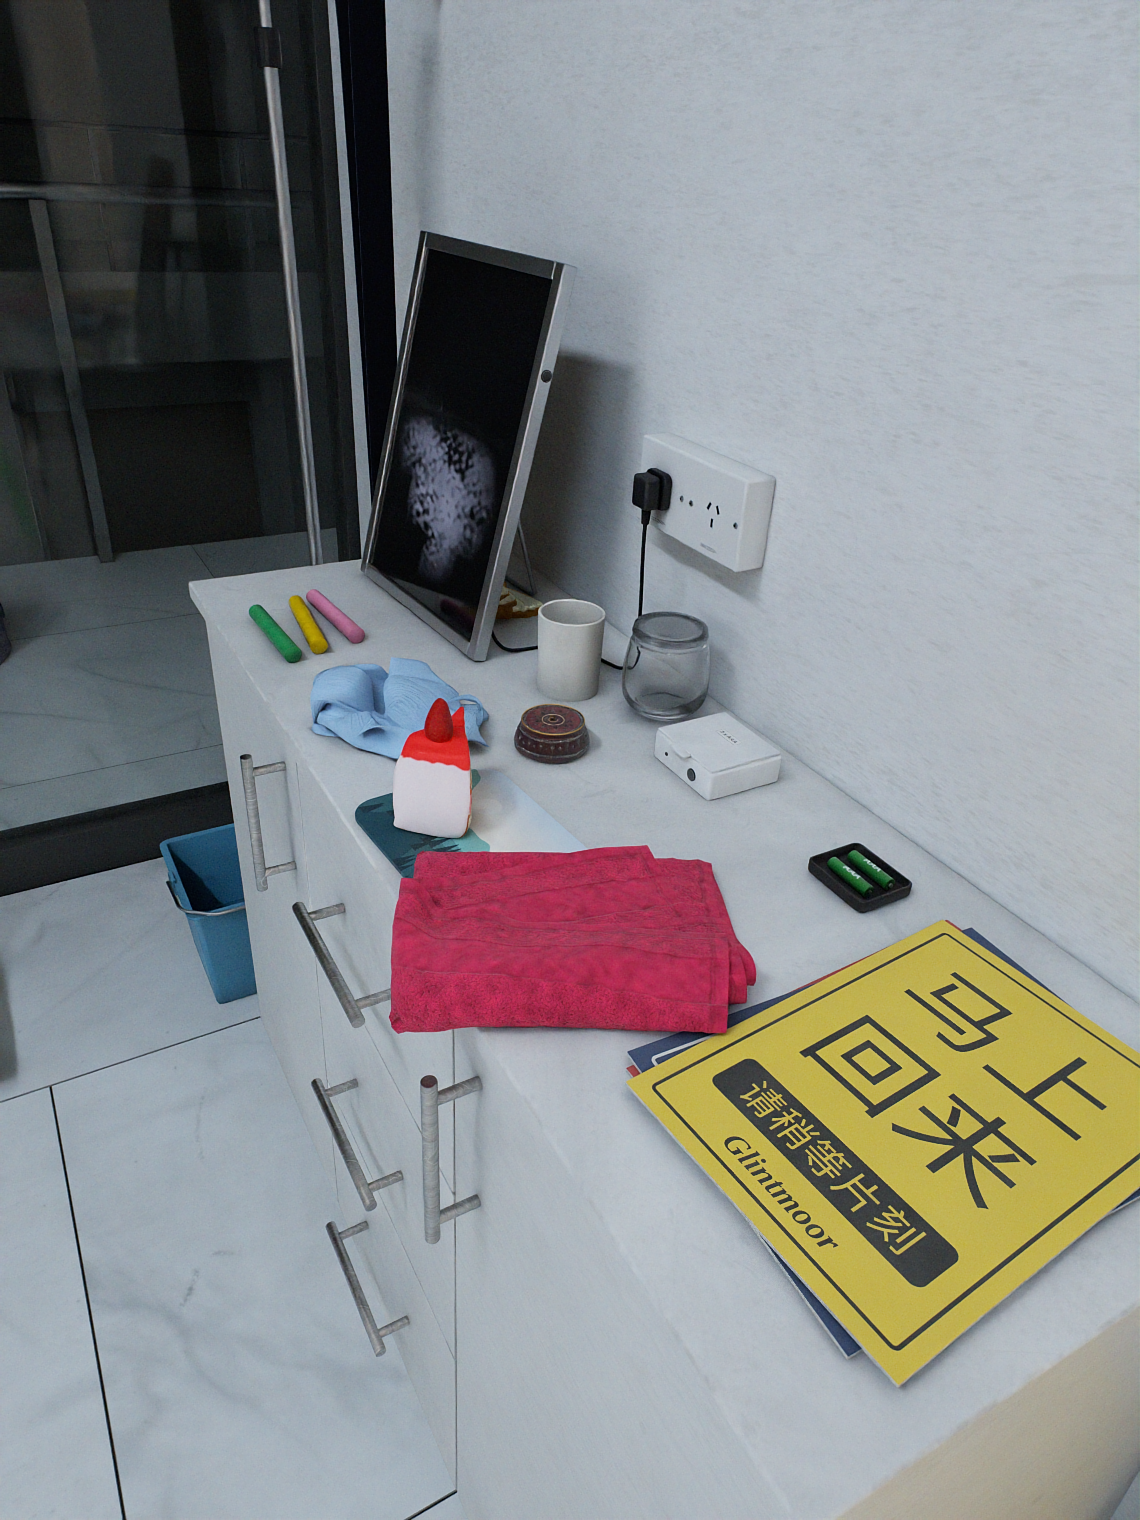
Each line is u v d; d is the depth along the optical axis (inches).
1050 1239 22.08
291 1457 47.13
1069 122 25.54
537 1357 29.95
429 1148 29.18
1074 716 28.80
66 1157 59.71
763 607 39.37
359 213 52.78
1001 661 30.50
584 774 37.60
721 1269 21.46
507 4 45.89
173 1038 67.57
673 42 37.15
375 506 51.42
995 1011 27.78
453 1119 32.46
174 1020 68.89
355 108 50.58
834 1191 22.77
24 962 72.88
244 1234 56.13
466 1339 36.77
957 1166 23.50
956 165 28.41
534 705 41.91
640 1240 21.92
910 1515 21.72
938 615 32.16
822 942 30.34
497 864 31.33
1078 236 25.91
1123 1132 24.59
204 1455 47.06
